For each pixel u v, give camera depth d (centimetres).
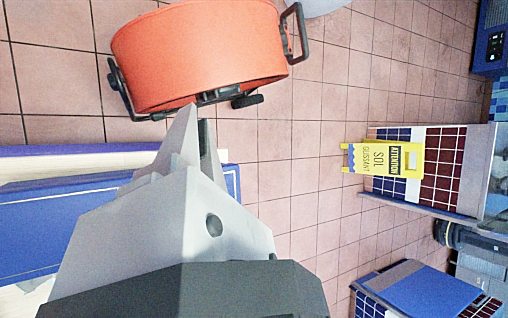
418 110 256.1
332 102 190.2
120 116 118.3
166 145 10.4
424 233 302.7
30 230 30.0
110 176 38.8
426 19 240.4
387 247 262.2
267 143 164.4
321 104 184.6
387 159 176.0
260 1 70.7
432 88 264.4
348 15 186.1
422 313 191.1
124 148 73.9
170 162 8.1
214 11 62.9
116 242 6.1
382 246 256.8
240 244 7.3
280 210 178.3
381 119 225.5
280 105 165.5
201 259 5.2
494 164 147.1
